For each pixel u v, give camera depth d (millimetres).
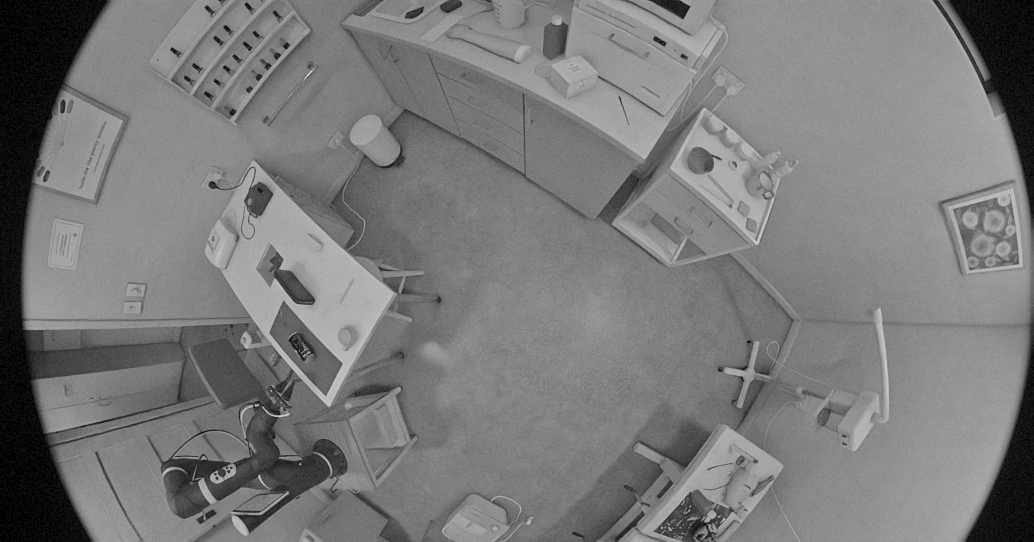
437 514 1572
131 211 410
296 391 1625
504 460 1607
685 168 894
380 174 1729
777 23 411
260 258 925
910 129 269
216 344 956
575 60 746
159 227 587
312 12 697
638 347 1657
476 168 1729
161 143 438
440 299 1663
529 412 1630
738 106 797
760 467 980
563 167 1244
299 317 909
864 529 370
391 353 1651
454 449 1611
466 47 837
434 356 1651
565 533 1564
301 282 918
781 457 1123
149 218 517
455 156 1735
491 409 1631
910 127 265
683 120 1043
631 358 1652
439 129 1750
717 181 892
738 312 1670
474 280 1682
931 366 437
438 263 1688
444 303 1673
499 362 1650
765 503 1000
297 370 895
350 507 1379
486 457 1608
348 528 1208
